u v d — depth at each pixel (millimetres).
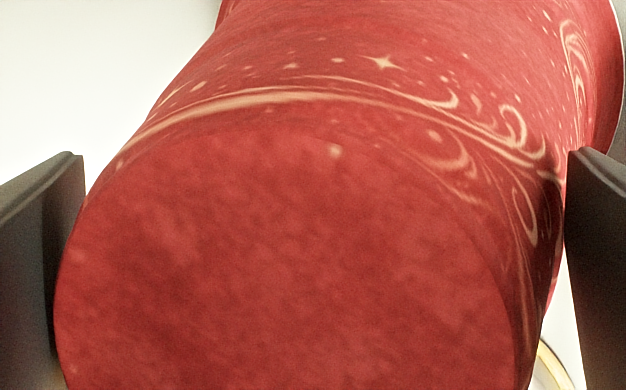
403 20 128
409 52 121
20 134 230
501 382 104
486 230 103
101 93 223
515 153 119
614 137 205
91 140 228
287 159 100
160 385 112
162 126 108
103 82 222
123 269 108
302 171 100
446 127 109
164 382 112
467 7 142
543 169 127
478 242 100
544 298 117
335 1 132
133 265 108
